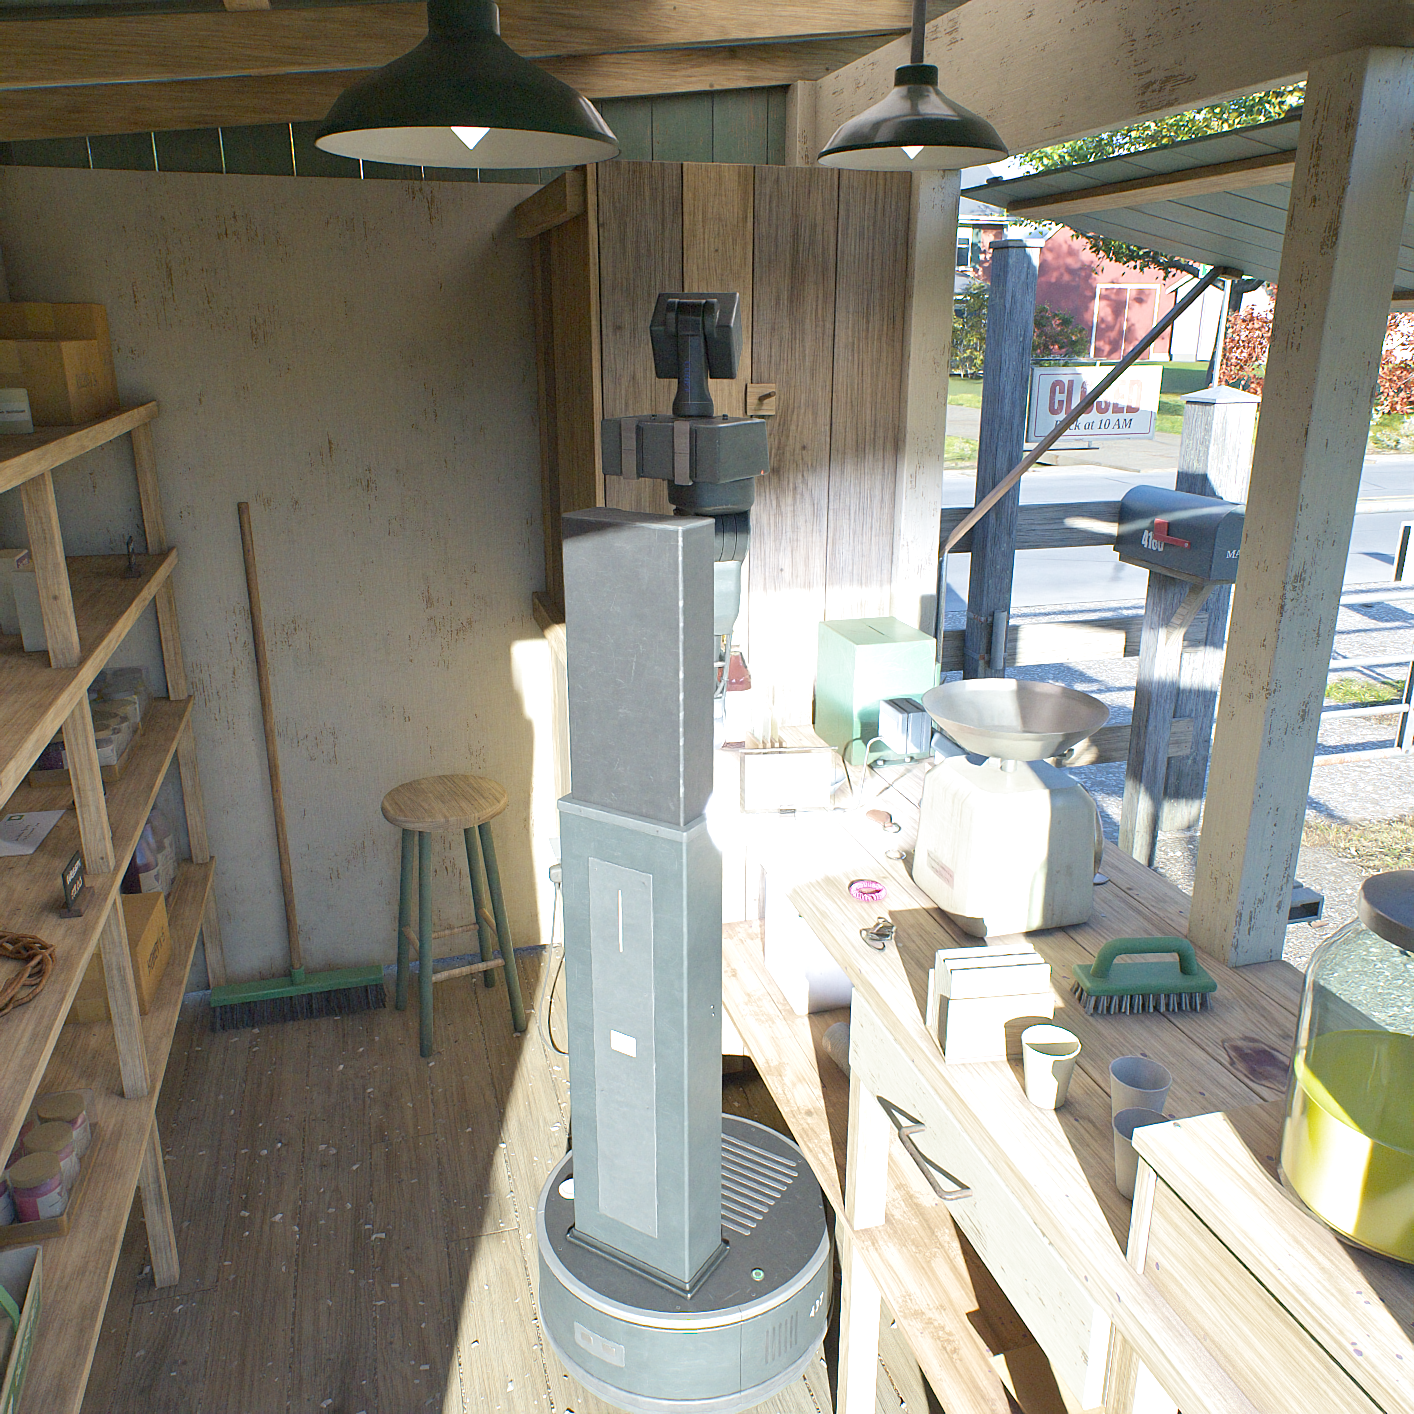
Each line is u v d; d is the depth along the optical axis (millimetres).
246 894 3194
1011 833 1680
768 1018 2367
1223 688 1617
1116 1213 1197
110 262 2687
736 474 1687
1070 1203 1210
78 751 1959
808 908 1834
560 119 1102
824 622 2506
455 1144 2675
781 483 2477
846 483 2517
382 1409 2027
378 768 3192
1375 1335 868
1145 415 3710
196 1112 2785
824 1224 2089
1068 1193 1224
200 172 2690
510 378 2993
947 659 3850
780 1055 2248
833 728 2484
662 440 1680
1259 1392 977
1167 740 3912
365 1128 2728
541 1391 2060
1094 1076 1413
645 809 1745
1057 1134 1312
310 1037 3076
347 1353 2136
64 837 2168
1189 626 4069
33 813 2266
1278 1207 992
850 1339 1879
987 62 2149
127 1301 2251
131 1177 1958
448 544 3070
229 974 3247
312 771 3146
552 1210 2121
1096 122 1858
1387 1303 896
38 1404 1552
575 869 1832
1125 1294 1098
